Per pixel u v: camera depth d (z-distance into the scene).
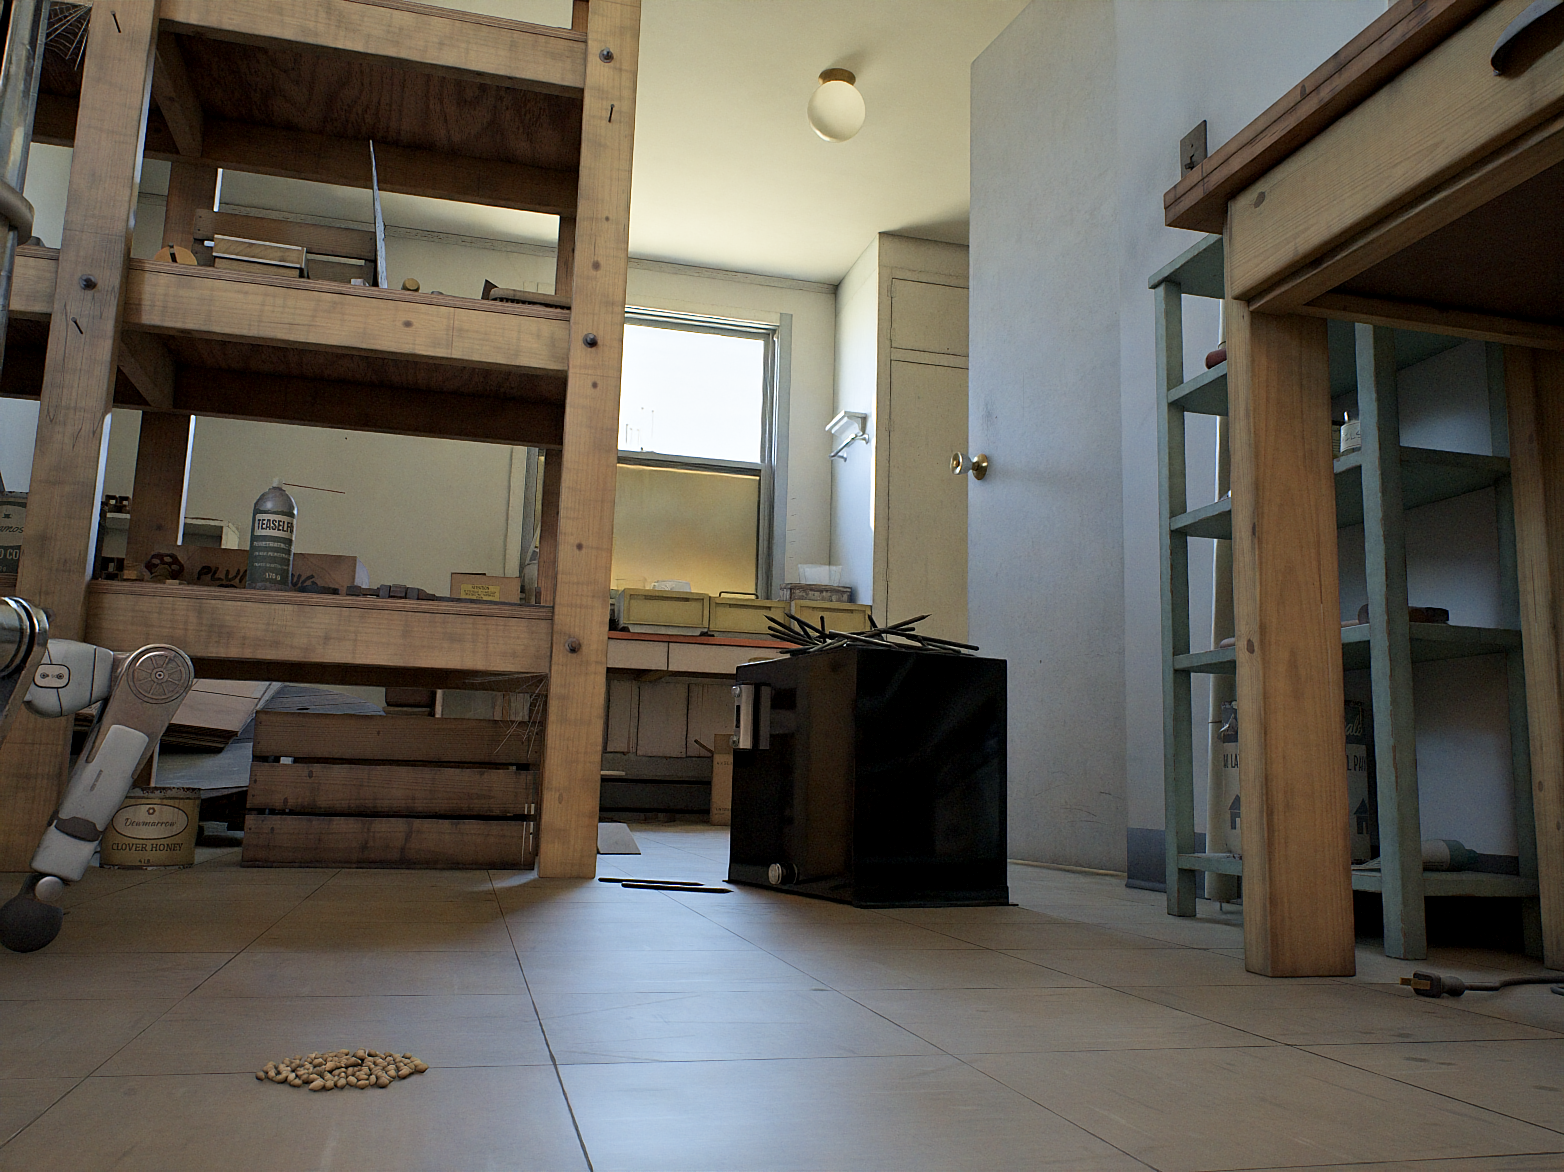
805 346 5.693
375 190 2.268
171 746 2.860
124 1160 0.485
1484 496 1.431
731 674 5.045
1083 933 1.384
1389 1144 0.561
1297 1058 0.744
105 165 1.930
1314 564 1.154
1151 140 2.218
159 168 4.820
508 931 1.249
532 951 1.109
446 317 2.067
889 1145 0.537
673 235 5.276
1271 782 1.108
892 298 5.153
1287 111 1.077
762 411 5.663
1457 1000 0.984
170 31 2.057
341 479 5.084
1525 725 1.314
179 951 1.046
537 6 3.741
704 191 4.877
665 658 4.711
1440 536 1.492
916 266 5.208
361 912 1.382
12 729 1.781
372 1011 0.806
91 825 1.019
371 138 2.560
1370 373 1.332
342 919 1.310
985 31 3.799
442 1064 0.663
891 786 1.665
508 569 5.185
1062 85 2.811
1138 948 1.262
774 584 5.468
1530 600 1.239
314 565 2.221
